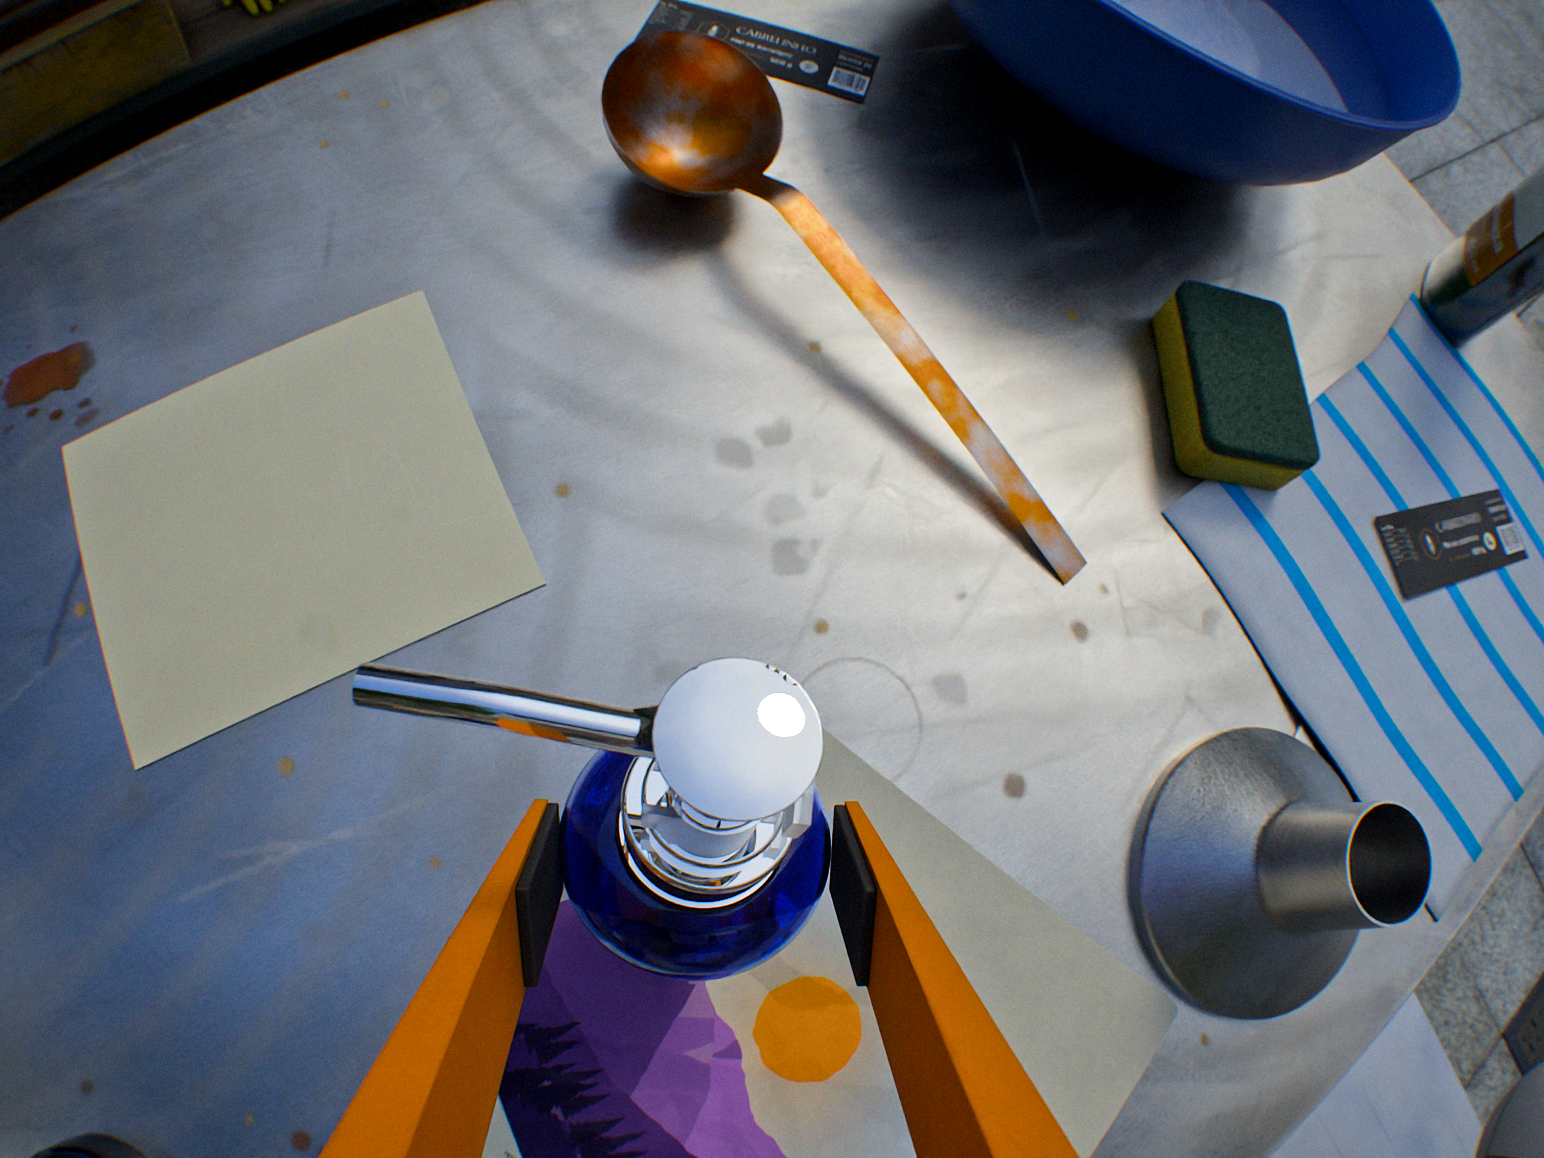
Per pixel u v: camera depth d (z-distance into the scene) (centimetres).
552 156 38.6
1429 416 43.5
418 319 34.8
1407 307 46.1
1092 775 33.6
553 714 9.4
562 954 28.5
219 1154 24.2
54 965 24.9
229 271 34.2
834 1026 29.2
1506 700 38.6
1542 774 37.8
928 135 42.8
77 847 26.4
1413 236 48.9
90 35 100.0
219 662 29.3
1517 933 127.9
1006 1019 30.2
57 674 28.0
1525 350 48.0
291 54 141.8
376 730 29.8
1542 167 38.0
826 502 35.3
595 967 28.5
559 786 30.3
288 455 32.1
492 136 38.5
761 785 9.3
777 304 37.8
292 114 37.3
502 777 30.1
